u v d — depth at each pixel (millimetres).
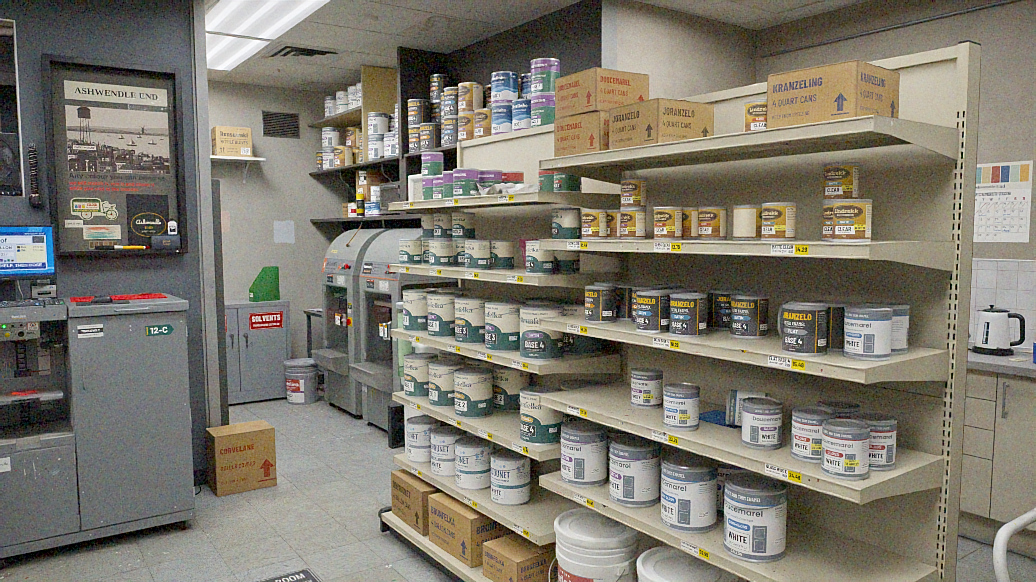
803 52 4778
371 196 6058
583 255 3074
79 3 3918
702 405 2491
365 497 4235
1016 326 3845
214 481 4272
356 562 3399
